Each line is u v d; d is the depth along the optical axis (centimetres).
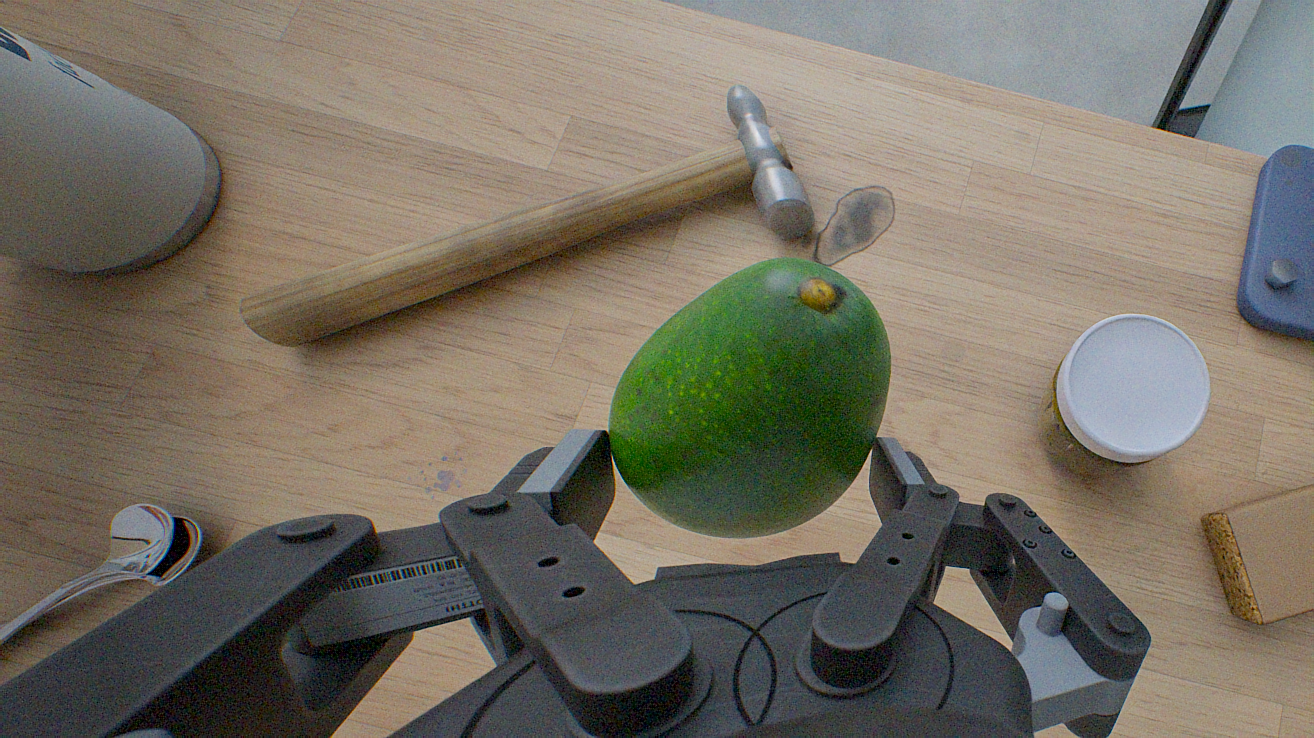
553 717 5.5
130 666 5.0
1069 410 20.5
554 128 30.1
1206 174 31.6
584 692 5.0
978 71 135.6
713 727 5.7
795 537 27.0
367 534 7.4
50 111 23.2
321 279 25.6
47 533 25.4
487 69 30.5
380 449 26.8
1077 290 30.0
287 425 26.8
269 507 26.1
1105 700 8.8
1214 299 30.3
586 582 6.7
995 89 31.9
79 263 26.2
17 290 27.2
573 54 31.0
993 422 28.5
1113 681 8.6
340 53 30.3
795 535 27.1
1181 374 20.9
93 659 5.0
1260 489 28.6
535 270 28.7
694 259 29.2
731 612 7.4
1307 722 26.7
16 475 25.8
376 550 7.5
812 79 31.4
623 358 28.1
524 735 5.3
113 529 24.6
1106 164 31.4
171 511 25.9
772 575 8.4
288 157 29.1
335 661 7.3
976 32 137.5
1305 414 29.4
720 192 28.9
